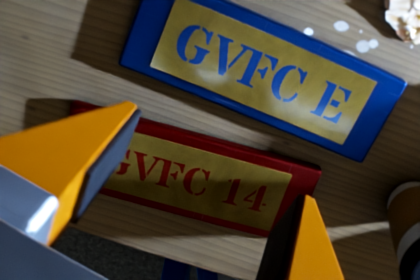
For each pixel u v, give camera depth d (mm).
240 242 491
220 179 448
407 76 412
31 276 83
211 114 438
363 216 470
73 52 424
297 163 441
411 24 385
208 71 409
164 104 438
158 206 466
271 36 394
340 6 393
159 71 413
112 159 141
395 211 423
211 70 408
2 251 84
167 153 441
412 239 374
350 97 409
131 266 1520
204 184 452
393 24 389
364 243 483
